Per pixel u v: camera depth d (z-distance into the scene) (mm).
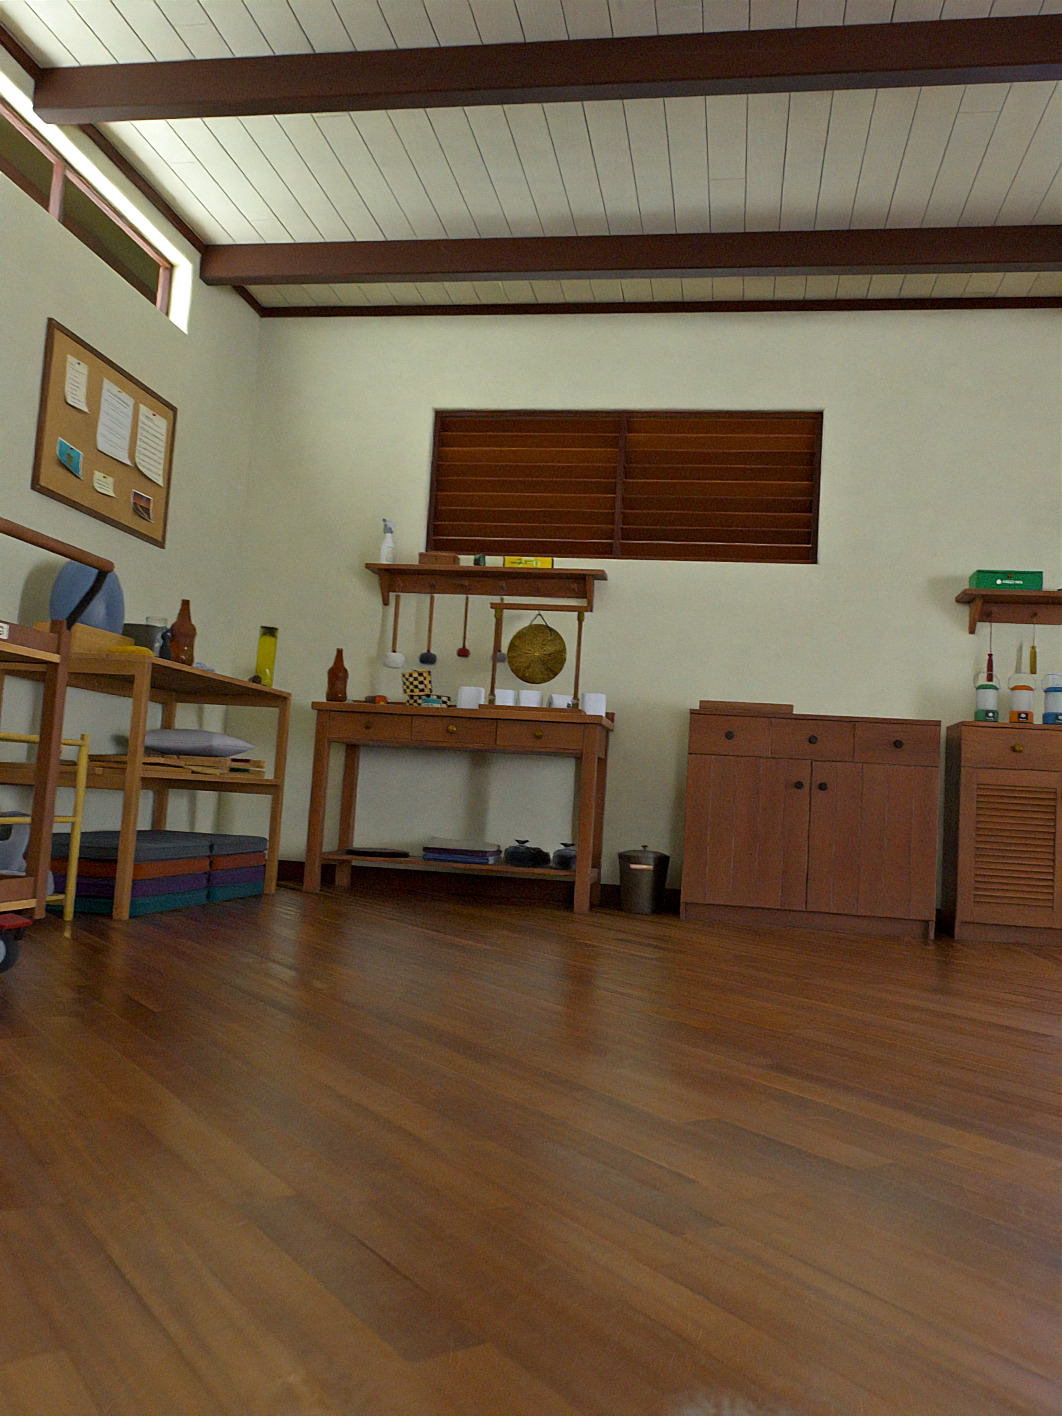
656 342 5228
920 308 5028
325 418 5463
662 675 5078
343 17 3428
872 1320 1028
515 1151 1454
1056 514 4864
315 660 5355
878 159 3995
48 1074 1682
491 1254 1123
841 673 4950
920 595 4926
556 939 3675
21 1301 963
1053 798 4454
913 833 4443
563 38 3462
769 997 2785
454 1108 1634
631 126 3890
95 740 4300
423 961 3024
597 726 4625
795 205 4330
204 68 3658
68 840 3616
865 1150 1552
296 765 5321
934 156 3956
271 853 4630
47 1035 1927
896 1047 2269
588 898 4585
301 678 5358
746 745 4581
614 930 4037
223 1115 1531
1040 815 4444
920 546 4945
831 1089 1886
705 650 5057
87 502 4154
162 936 3191
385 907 4339
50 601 3693
